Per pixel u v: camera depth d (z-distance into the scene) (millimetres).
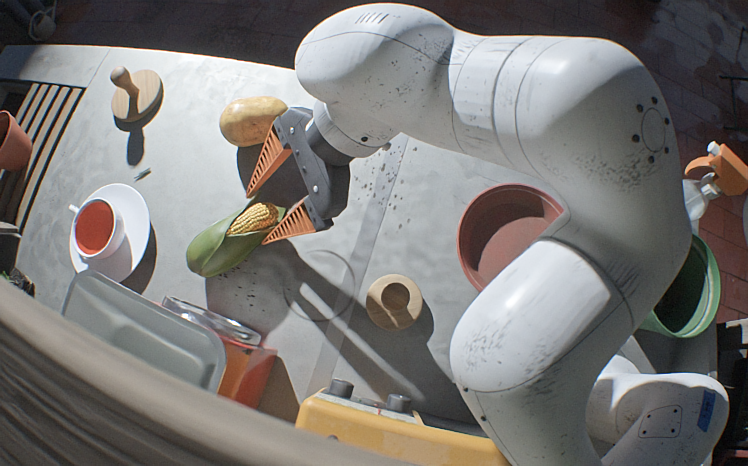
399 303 488
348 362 558
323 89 293
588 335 188
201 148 631
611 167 169
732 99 1594
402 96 251
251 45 1704
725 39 1741
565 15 1729
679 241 198
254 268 588
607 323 189
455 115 234
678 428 256
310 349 562
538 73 176
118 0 1840
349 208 604
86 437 52
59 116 665
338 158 423
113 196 604
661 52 1691
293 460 53
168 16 1776
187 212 608
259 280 584
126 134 643
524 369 188
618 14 1742
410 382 551
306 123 445
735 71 1685
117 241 555
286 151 497
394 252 589
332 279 583
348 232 596
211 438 53
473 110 218
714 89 1649
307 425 404
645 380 345
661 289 202
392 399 483
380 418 410
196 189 616
